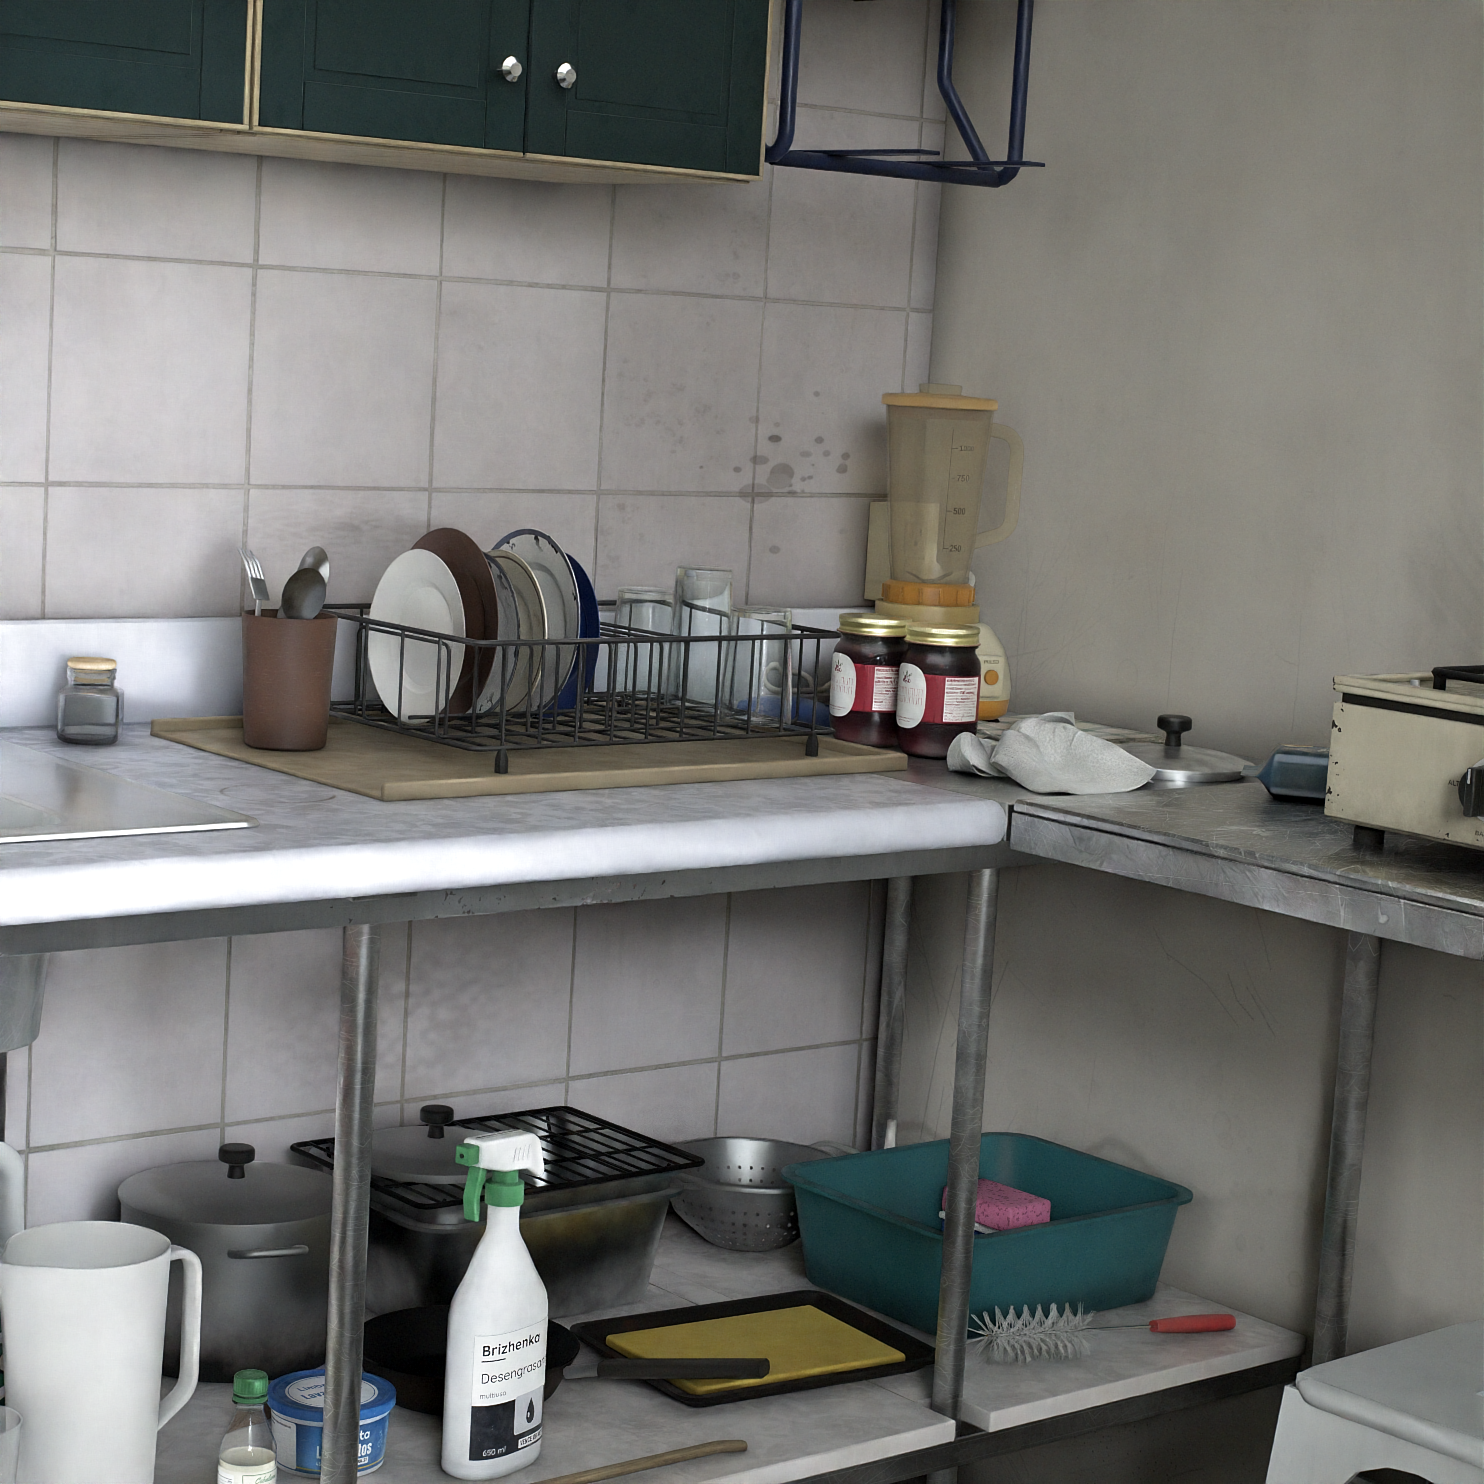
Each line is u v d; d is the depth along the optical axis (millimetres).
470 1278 2626
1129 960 3335
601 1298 3098
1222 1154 3243
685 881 2588
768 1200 3277
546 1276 3044
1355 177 3056
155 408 2925
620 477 3282
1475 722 2515
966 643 3010
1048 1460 3461
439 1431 2746
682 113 2867
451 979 3235
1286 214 3126
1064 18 3354
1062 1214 3375
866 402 3485
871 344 3478
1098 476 3342
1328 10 3074
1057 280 3378
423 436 3119
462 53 2706
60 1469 2415
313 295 3016
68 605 2897
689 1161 3435
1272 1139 3189
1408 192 3007
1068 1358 3045
